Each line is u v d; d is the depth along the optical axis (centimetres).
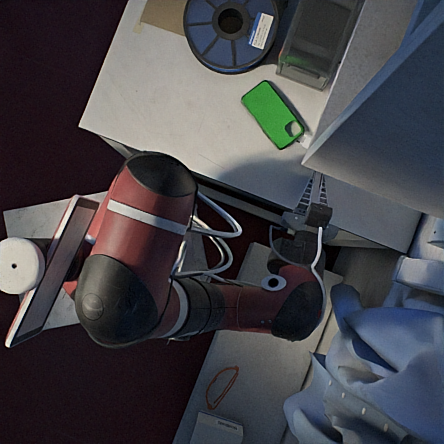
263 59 131.4
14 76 222.8
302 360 183.6
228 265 89.3
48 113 222.5
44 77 222.8
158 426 219.8
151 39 132.4
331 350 137.9
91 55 223.0
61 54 223.0
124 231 70.5
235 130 132.0
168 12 132.2
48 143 222.2
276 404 183.3
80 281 72.3
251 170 131.8
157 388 220.2
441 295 104.3
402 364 93.0
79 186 221.9
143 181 70.6
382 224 131.5
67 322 145.9
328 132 54.0
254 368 183.5
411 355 93.4
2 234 221.5
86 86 222.7
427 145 43.1
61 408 220.0
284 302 104.2
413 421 69.3
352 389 90.6
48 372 220.3
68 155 222.1
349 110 44.6
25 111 222.5
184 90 132.2
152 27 132.5
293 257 109.7
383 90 35.3
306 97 132.1
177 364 220.4
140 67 132.3
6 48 223.1
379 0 70.2
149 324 74.0
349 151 54.6
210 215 221.6
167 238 71.8
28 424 219.9
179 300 83.4
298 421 113.0
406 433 86.4
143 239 70.4
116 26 223.2
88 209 100.2
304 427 108.9
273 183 131.7
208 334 220.6
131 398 220.1
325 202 121.4
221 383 183.4
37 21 223.3
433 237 96.5
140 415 219.9
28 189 221.9
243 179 131.7
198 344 220.5
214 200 221.7
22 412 220.0
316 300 105.6
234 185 131.7
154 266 71.5
